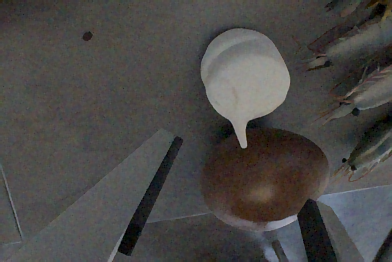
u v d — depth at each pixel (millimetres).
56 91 165
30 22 145
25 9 141
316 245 61
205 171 185
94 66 163
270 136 181
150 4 154
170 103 187
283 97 158
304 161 176
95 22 152
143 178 52
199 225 1640
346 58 185
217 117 201
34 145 179
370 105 204
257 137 180
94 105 175
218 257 1846
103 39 157
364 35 181
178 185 225
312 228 65
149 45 165
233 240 1791
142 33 160
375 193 1900
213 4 161
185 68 177
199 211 246
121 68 167
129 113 183
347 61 187
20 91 161
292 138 184
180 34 166
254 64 142
